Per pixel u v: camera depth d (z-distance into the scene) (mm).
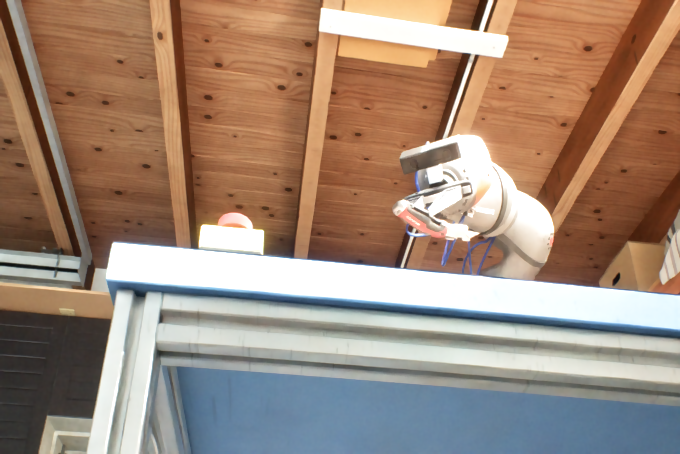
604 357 667
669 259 2830
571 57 2651
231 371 752
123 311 613
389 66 2693
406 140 3006
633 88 2525
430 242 3582
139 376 588
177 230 3225
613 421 839
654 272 3149
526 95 2799
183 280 624
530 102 2828
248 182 3236
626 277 3203
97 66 2718
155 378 618
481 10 2426
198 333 612
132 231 3544
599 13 2498
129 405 575
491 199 1517
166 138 2757
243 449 932
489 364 636
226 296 634
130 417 571
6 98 2856
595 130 2733
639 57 2440
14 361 3139
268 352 617
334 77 2739
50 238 3600
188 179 3059
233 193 3300
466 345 653
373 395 795
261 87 2785
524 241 1685
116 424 576
